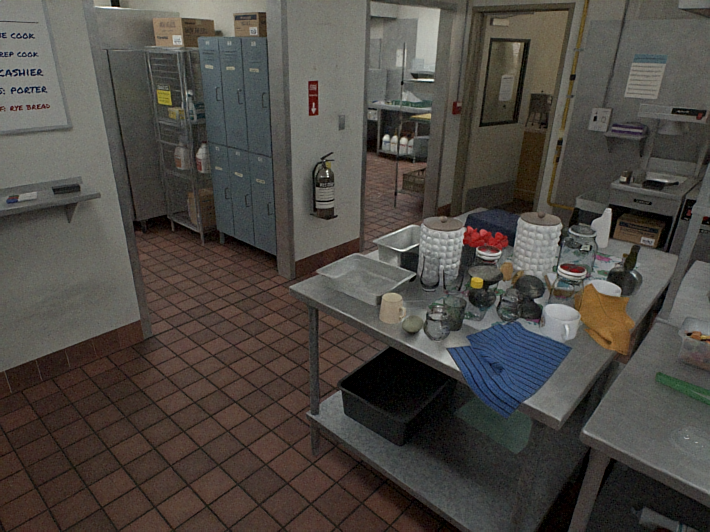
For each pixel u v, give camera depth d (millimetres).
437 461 1969
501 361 1493
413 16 8217
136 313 3090
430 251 1932
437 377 2409
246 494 2101
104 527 1945
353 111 3998
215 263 4305
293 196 3786
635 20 3929
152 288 3843
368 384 2349
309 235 4047
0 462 2233
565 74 4406
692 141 3905
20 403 2598
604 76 4195
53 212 2562
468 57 4972
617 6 3988
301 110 3592
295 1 3276
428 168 5298
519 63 5420
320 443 2379
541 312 1755
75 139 2537
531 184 6206
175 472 2203
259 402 2643
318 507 2049
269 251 4170
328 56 3630
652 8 3835
